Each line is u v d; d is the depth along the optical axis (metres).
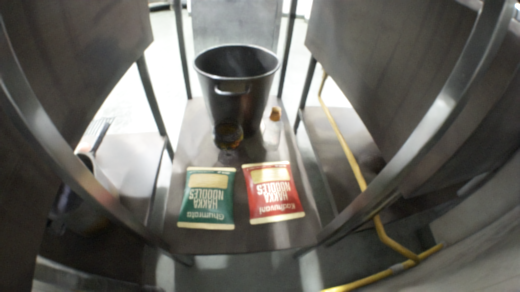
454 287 0.118
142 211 0.535
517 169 0.246
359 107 0.430
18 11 0.073
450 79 0.121
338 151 0.779
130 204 0.544
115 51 0.310
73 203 0.500
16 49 0.090
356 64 0.419
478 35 0.077
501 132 0.171
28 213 0.117
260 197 0.504
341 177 0.693
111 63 0.303
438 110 0.142
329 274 0.620
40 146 0.107
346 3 0.402
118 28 0.303
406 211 0.597
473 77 0.095
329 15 0.502
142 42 0.429
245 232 0.469
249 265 0.640
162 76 1.473
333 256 0.667
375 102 0.369
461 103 0.118
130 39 0.363
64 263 0.367
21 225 0.103
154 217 0.727
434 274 0.236
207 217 0.467
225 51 0.622
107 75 0.295
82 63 0.218
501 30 0.054
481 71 0.088
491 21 0.058
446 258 0.317
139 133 0.749
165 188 0.823
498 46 0.066
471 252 0.210
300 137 1.087
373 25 0.328
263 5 1.140
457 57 0.161
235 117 0.573
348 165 0.733
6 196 0.090
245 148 0.652
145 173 0.626
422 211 0.595
